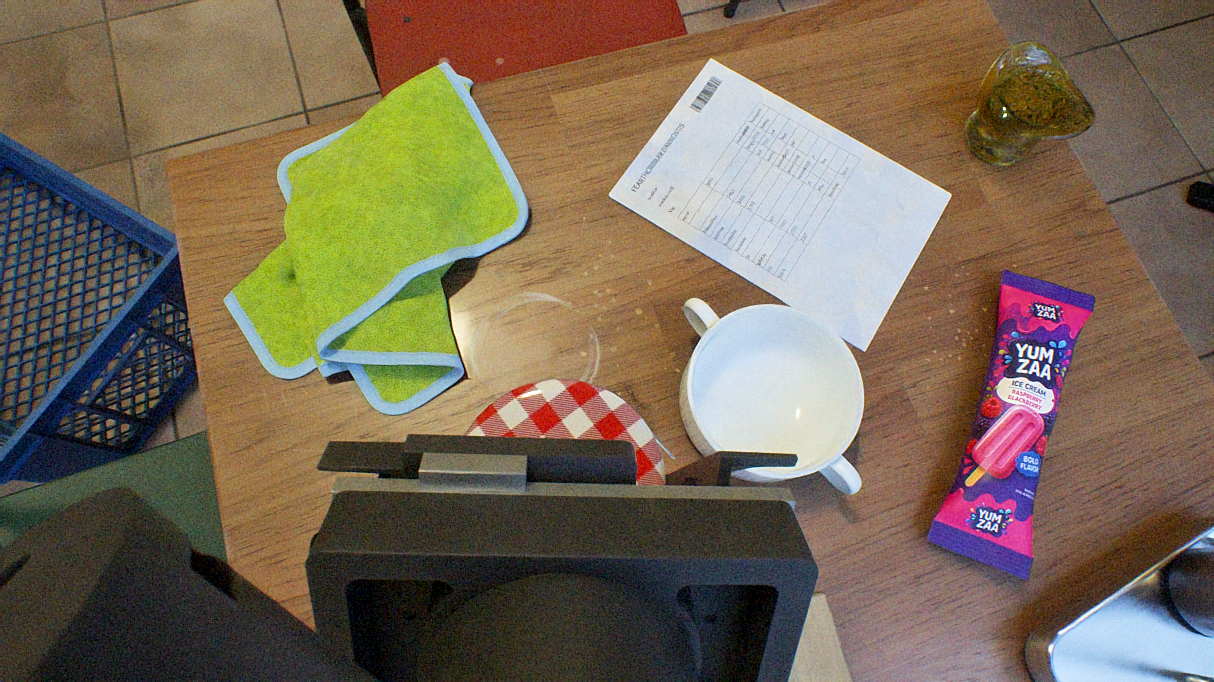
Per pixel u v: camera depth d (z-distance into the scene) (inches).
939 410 18.64
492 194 19.99
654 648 5.09
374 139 19.63
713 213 20.10
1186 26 60.37
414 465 6.19
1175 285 52.71
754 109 21.28
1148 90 58.16
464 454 6.15
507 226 19.58
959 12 22.76
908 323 19.36
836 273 19.70
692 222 19.99
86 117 53.71
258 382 18.21
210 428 17.81
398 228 18.03
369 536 5.43
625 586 5.47
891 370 18.93
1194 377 19.19
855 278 19.68
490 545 5.43
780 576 5.56
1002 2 60.44
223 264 19.16
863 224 20.22
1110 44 59.55
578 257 19.60
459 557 5.34
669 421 18.29
